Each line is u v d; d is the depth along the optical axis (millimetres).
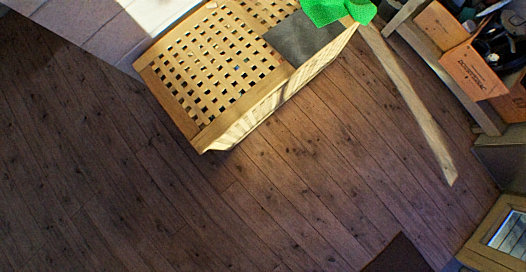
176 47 653
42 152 1107
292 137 1115
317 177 1088
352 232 1048
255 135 1117
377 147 1106
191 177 1090
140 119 1131
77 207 1064
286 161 1099
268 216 1063
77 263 1020
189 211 1067
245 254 1037
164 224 1056
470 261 921
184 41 656
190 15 712
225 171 1093
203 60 646
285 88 841
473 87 894
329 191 1078
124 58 642
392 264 1015
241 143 1112
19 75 1179
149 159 1102
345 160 1098
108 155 1105
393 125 1121
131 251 1034
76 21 431
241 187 1083
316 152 1104
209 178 1089
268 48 651
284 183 1085
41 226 1046
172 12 640
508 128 928
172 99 629
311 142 1111
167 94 632
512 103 837
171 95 631
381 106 1136
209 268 1025
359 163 1096
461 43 865
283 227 1055
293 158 1101
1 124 1133
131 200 1072
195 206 1070
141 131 1122
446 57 919
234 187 1083
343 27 654
